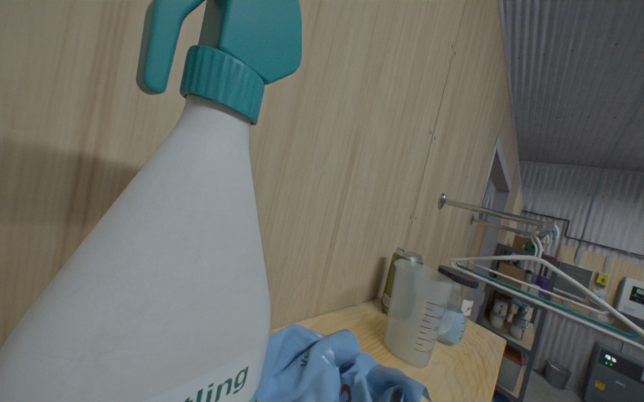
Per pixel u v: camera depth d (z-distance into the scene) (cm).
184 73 8.9
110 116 16.6
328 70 30.3
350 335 26.7
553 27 234.2
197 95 8.7
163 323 7.7
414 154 53.8
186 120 8.9
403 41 41.6
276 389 22.4
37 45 13.8
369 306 47.9
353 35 32.4
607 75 249.1
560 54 251.2
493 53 85.5
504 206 212.1
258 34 9.6
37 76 14.0
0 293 14.6
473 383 33.4
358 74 34.7
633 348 319.3
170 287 7.9
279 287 31.5
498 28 83.9
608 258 341.0
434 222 73.9
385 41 37.8
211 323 8.9
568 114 309.3
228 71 8.8
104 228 7.6
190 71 8.8
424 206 64.8
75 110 15.4
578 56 245.4
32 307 7.2
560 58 254.3
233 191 9.6
